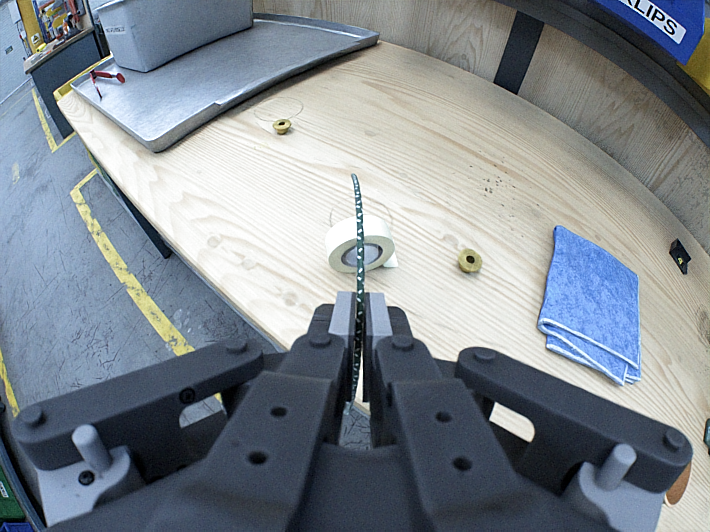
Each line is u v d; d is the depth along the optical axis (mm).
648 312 264
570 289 254
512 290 270
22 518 392
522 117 453
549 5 319
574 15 301
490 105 459
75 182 1564
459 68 540
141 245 1321
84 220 1391
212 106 366
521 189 346
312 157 346
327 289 261
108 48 1911
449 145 377
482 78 526
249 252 276
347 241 226
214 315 1173
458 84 490
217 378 54
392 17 550
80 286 1179
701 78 137
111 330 1090
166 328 1125
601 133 441
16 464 629
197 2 462
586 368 230
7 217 1397
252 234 286
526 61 450
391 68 501
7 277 1143
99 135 384
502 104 469
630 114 363
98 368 995
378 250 258
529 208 329
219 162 338
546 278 280
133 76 505
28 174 1655
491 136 402
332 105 411
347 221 232
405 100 433
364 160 347
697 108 222
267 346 1126
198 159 341
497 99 477
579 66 379
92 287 1183
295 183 323
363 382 81
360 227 110
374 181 330
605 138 441
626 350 221
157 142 329
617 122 397
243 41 573
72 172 1623
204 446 56
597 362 220
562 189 358
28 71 1119
